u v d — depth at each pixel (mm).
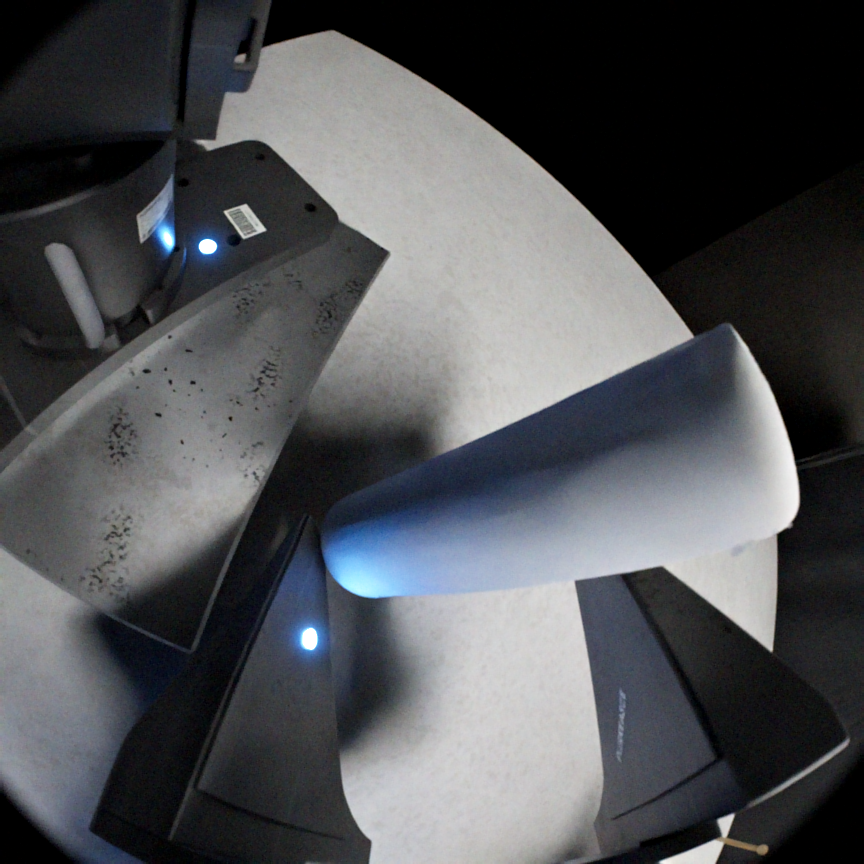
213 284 112
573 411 51
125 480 93
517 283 238
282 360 129
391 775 118
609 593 65
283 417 124
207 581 98
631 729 53
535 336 232
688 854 211
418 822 114
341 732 115
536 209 291
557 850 139
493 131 309
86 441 88
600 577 69
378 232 188
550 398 222
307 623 81
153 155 54
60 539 77
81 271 57
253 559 120
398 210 201
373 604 137
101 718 75
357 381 159
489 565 58
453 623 152
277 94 180
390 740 123
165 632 87
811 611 410
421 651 141
